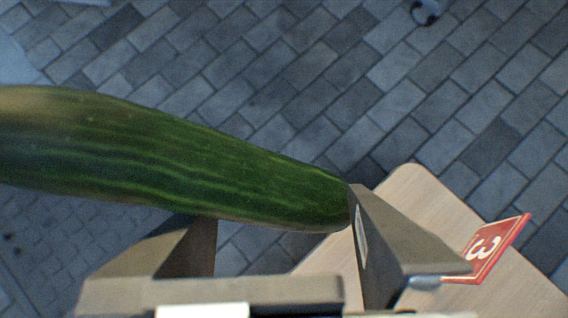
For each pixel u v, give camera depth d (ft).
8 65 4.672
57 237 4.048
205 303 0.314
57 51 4.705
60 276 3.937
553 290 1.410
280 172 0.569
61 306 3.848
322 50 4.539
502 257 1.450
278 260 3.878
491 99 4.266
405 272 0.337
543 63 4.362
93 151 0.390
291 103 4.363
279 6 4.748
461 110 4.244
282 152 4.203
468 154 4.099
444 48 4.473
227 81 4.488
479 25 4.534
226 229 3.995
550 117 4.174
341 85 4.394
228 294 0.318
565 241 3.809
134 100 4.466
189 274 0.464
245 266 3.885
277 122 4.306
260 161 0.547
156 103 4.442
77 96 0.403
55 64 4.654
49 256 4.008
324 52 4.531
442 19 4.583
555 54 4.388
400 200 1.529
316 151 4.189
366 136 4.210
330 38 4.576
